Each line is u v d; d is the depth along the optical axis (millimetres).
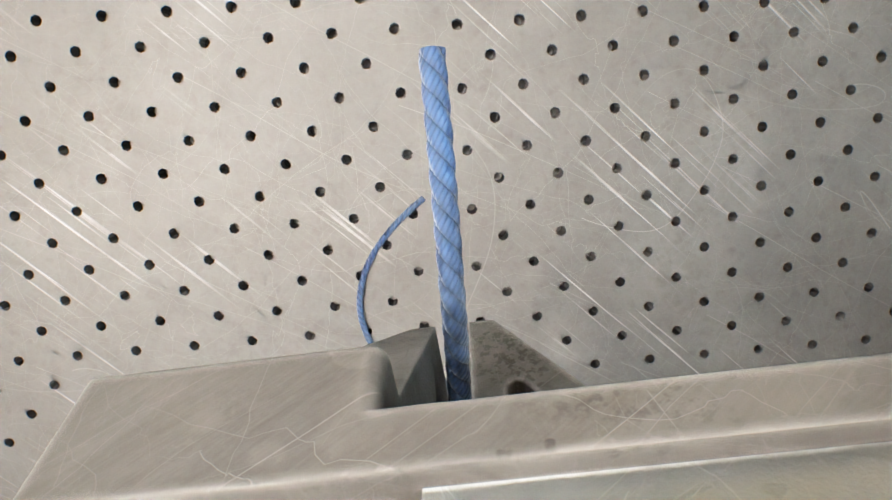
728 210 424
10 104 389
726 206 424
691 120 411
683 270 432
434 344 110
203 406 64
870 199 427
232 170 403
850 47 406
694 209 423
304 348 430
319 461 56
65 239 407
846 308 443
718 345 444
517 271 426
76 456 61
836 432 53
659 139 412
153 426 63
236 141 400
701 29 399
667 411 56
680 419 55
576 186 416
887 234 433
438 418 59
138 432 62
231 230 414
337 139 402
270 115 397
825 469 52
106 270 413
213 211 408
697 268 432
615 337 439
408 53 394
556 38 396
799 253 433
